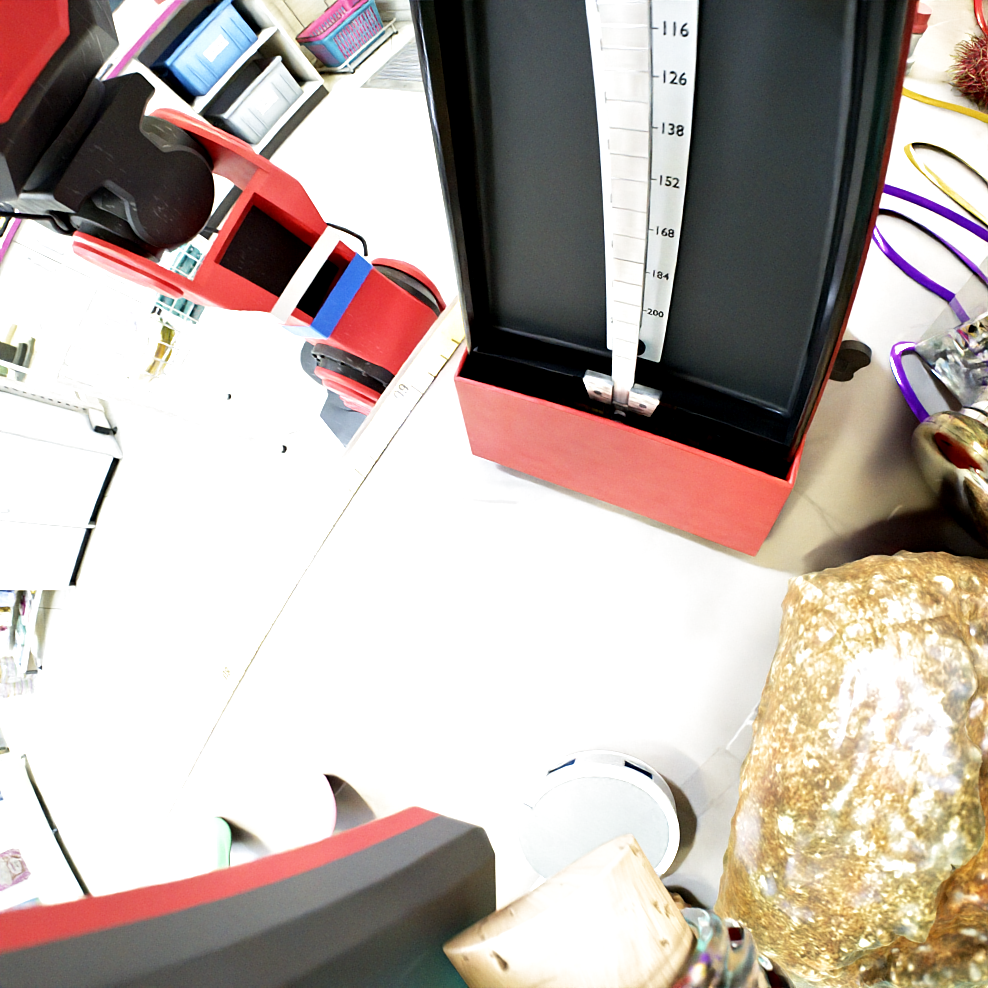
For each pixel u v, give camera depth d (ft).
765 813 0.313
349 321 1.578
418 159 4.628
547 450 0.458
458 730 0.596
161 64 3.614
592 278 0.269
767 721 0.363
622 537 0.561
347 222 4.828
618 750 0.522
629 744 0.518
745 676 0.483
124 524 5.665
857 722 0.267
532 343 0.362
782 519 0.495
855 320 0.481
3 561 4.623
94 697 5.690
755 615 0.491
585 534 0.578
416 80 4.950
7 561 4.690
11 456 4.165
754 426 0.293
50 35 0.409
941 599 0.272
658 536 0.546
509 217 0.247
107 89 0.675
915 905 0.170
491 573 0.612
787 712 0.336
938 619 0.260
